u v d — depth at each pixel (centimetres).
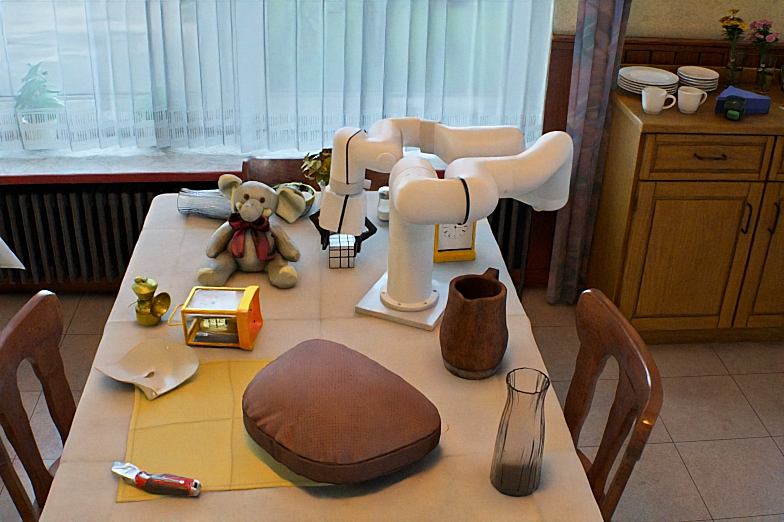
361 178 190.2
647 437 146.4
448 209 167.5
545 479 142.8
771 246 289.8
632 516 237.3
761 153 273.6
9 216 296.8
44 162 292.4
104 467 142.2
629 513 238.3
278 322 182.2
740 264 292.1
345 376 143.4
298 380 142.9
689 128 265.6
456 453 148.2
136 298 188.9
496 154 185.6
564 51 302.3
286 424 137.9
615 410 173.9
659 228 283.2
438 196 166.3
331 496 138.4
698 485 248.2
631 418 168.4
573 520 134.8
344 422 136.2
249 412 143.3
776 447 263.0
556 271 322.4
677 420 274.4
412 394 143.7
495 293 166.4
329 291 193.8
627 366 171.4
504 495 139.5
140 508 134.4
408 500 138.0
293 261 197.7
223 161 295.6
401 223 177.8
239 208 194.6
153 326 179.4
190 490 136.0
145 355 167.1
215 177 288.0
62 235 311.3
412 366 169.9
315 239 215.0
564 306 333.7
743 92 278.5
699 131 266.3
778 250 290.8
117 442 147.7
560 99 310.7
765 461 257.3
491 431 153.4
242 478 141.1
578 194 310.2
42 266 310.9
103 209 298.3
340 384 141.6
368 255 208.6
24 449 166.3
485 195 167.1
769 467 254.9
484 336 160.9
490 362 164.1
